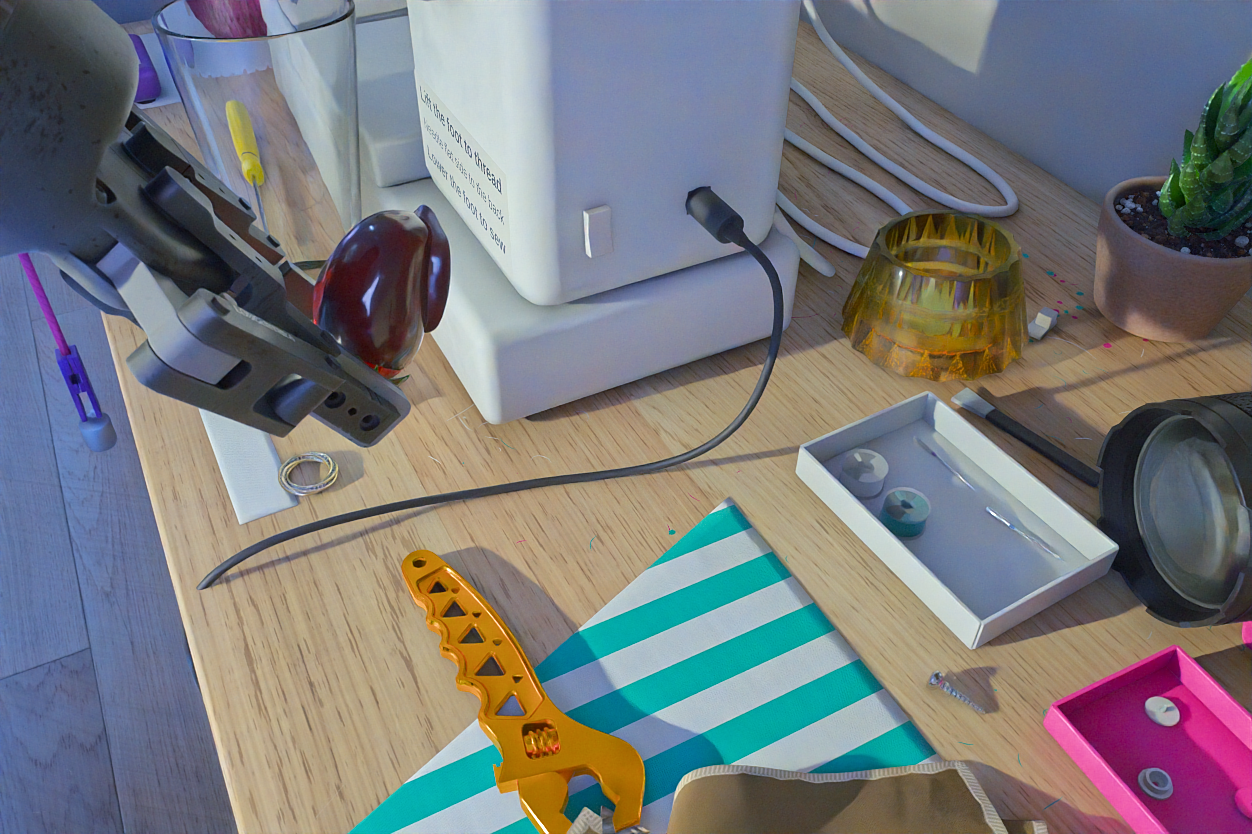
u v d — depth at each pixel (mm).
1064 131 672
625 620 415
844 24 831
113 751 1181
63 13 237
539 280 448
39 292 808
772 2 415
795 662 402
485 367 463
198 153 686
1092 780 365
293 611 416
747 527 452
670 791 362
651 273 476
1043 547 443
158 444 485
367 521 452
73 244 247
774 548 444
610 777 356
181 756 1177
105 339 1726
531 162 411
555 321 466
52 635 1294
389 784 363
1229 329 563
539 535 447
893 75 798
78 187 241
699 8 401
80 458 1522
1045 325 555
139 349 247
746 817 334
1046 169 694
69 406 1604
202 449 483
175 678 1252
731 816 334
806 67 799
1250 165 511
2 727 1201
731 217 438
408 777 365
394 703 386
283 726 378
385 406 330
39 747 1183
